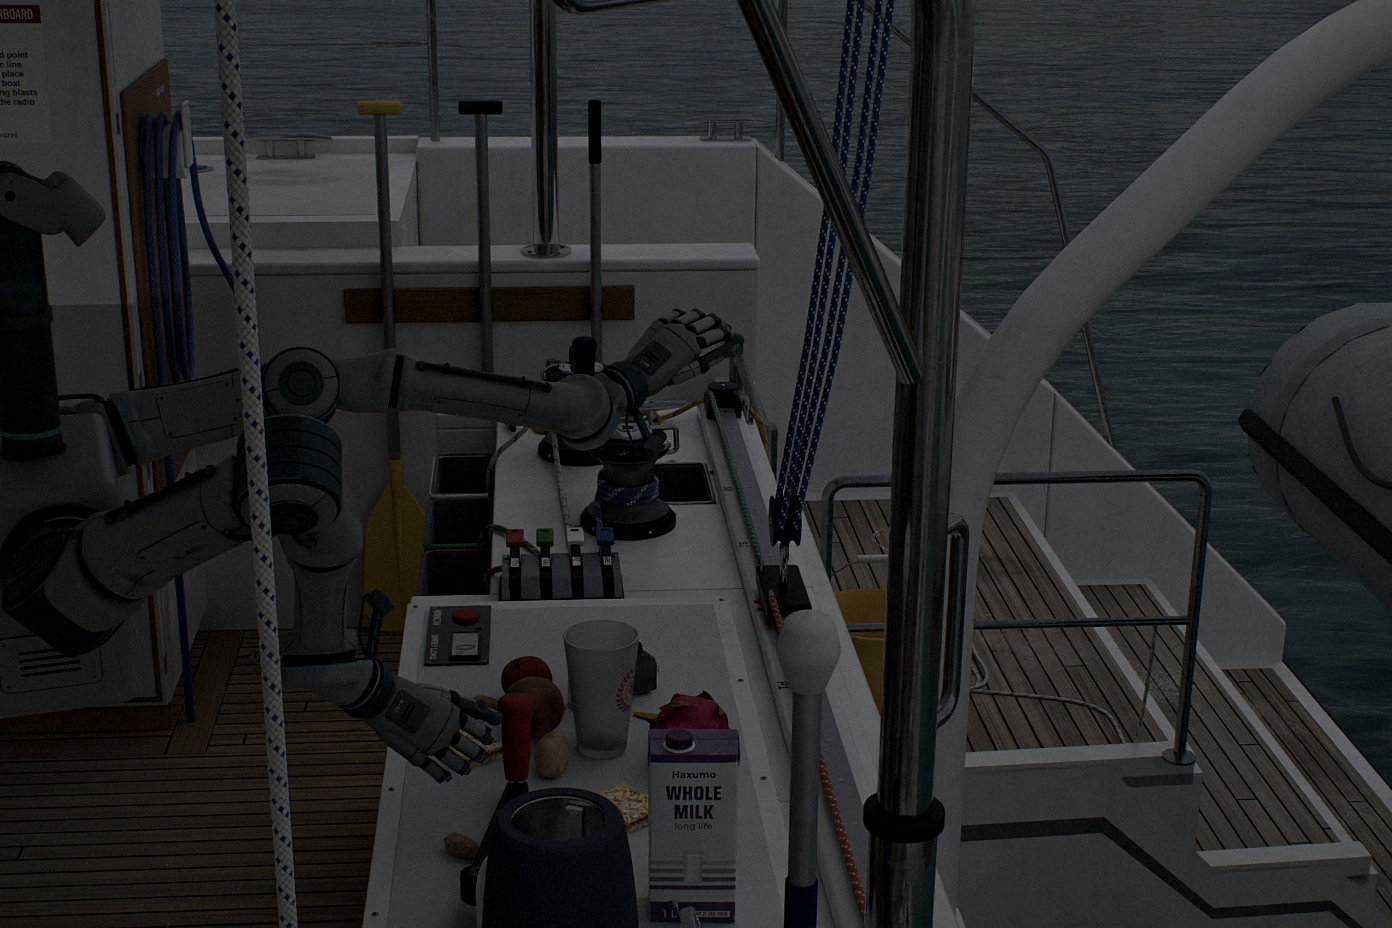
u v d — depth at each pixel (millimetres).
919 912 1709
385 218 4405
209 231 4180
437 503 3422
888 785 1678
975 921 4166
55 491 1955
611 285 4544
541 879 1795
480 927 1885
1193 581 3951
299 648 1994
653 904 2017
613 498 3163
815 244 5463
